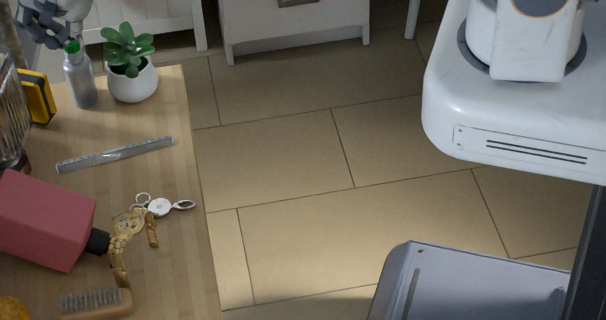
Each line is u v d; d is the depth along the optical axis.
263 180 2.523
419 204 2.444
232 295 2.274
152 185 1.427
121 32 1.514
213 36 2.943
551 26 1.023
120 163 1.461
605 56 1.123
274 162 2.566
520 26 1.028
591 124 1.050
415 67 2.806
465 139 1.104
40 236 1.265
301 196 2.480
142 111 1.538
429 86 1.111
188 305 1.276
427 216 2.416
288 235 2.393
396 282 1.961
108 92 1.573
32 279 1.316
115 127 1.515
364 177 2.516
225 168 2.559
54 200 1.289
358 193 2.478
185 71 2.836
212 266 1.319
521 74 1.074
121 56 1.492
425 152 2.568
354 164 2.549
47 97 1.489
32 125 1.527
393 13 2.983
